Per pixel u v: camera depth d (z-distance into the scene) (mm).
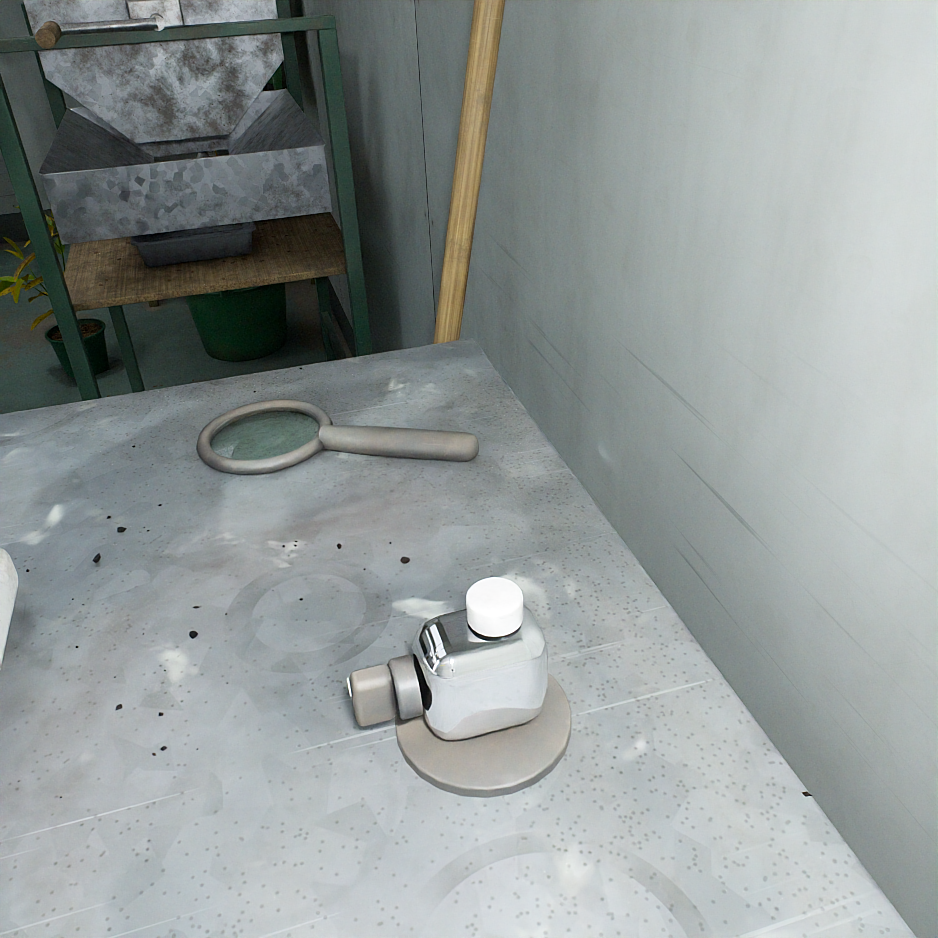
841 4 430
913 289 420
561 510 451
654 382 707
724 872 282
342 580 411
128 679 364
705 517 667
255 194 1589
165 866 292
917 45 391
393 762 323
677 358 661
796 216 494
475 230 1122
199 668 367
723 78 536
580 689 349
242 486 481
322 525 448
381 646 374
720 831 295
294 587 408
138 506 469
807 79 464
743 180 536
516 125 903
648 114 634
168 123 1532
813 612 552
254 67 1525
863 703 520
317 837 299
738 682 666
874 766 522
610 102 688
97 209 1527
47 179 1481
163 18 1366
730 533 634
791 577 568
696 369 636
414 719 333
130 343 2289
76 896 285
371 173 1766
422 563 419
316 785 316
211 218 1589
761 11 490
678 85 587
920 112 396
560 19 749
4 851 299
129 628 389
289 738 334
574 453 922
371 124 1665
